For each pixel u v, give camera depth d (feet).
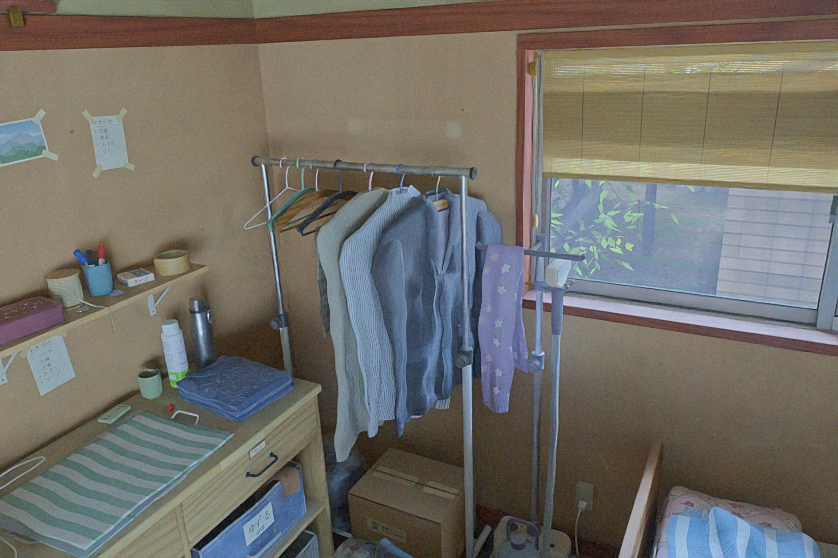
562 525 7.750
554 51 6.047
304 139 7.700
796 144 5.410
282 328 7.508
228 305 7.690
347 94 7.220
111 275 5.852
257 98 7.692
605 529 7.478
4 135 5.166
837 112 5.182
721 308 6.357
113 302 5.625
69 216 5.753
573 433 7.263
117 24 5.859
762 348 6.004
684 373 6.433
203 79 6.921
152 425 5.897
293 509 6.645
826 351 5.699
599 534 7.540
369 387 6.243
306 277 8.400
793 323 6.071
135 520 4.745
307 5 7.094
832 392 5.841
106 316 6.219
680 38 5.447
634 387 6.734
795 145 5.416
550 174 6.490
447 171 5.851
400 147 7.121
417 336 6.235
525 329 7.121
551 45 5.958
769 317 6.175
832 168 5.357
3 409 5.441
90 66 5.754
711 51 5.445
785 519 5.788
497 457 7.880
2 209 5.231
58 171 5.611
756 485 6.457
